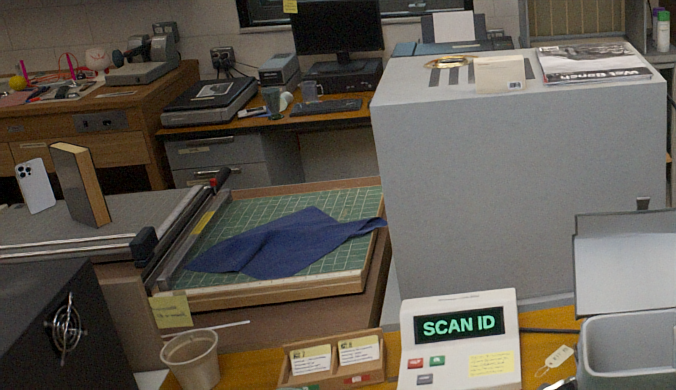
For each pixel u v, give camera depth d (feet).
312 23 9.985
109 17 9.698
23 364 2.543
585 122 4.079
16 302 2.756
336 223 5.046
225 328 4.005
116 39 9.828
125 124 8.361
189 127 8.651
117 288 3.485
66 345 2.963
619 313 3.570
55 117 8.080
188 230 4.824
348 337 3.747
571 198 4.227
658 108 4.185
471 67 4.428
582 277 3.773
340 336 3.728
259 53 10.521
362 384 3.571
